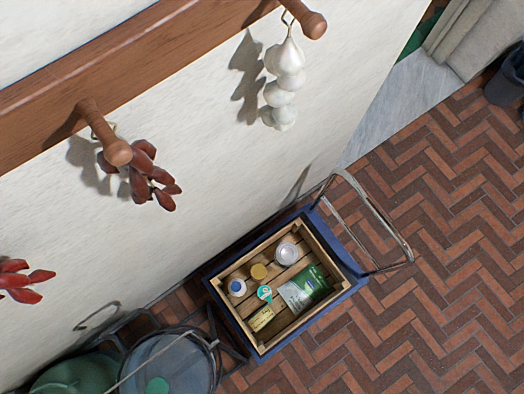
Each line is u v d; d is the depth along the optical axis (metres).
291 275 1.986
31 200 0.600
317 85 0.916
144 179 0.571
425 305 2.140
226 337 2.093
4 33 0.361
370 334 2.106
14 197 0.570
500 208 2.252
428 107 2.369
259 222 2.025
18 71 0.401
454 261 2.189
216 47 0.558
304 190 2.052
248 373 2.060
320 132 1.280
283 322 1.940
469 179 2.283
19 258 0.678
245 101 0.754
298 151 1.309
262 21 0.575
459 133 2.338
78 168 0.602
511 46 2.240
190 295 2.133
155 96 0.566
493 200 2.260
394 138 2.328
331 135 1.406
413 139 2.328
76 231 0.783
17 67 0.396
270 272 1.987
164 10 0.426
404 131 2.337
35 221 0.659
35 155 0.481
